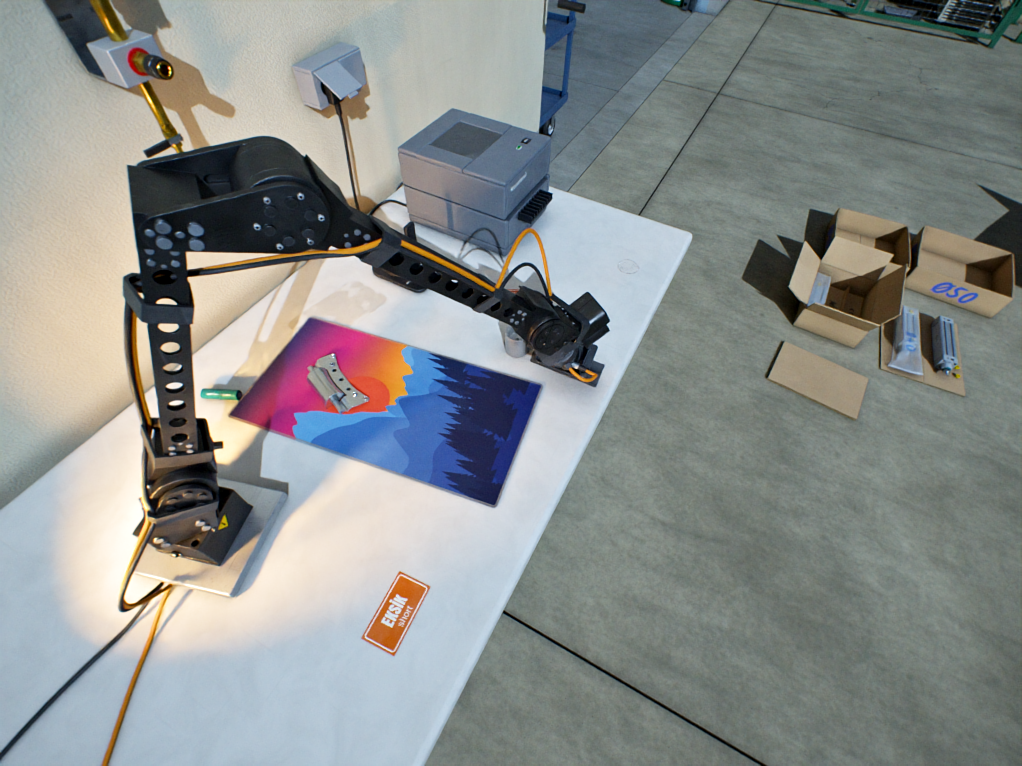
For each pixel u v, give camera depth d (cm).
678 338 200.1
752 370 191.4
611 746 118.8
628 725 121.4
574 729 120.6
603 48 380.3
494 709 122.4
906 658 132.7
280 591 68.4
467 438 83.8
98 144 69.3
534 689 125.3
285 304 101.6
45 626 64.8
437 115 135.7
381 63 110.1
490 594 69.2
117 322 81.4
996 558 150.1
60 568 69.1
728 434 173.3
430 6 116.6
